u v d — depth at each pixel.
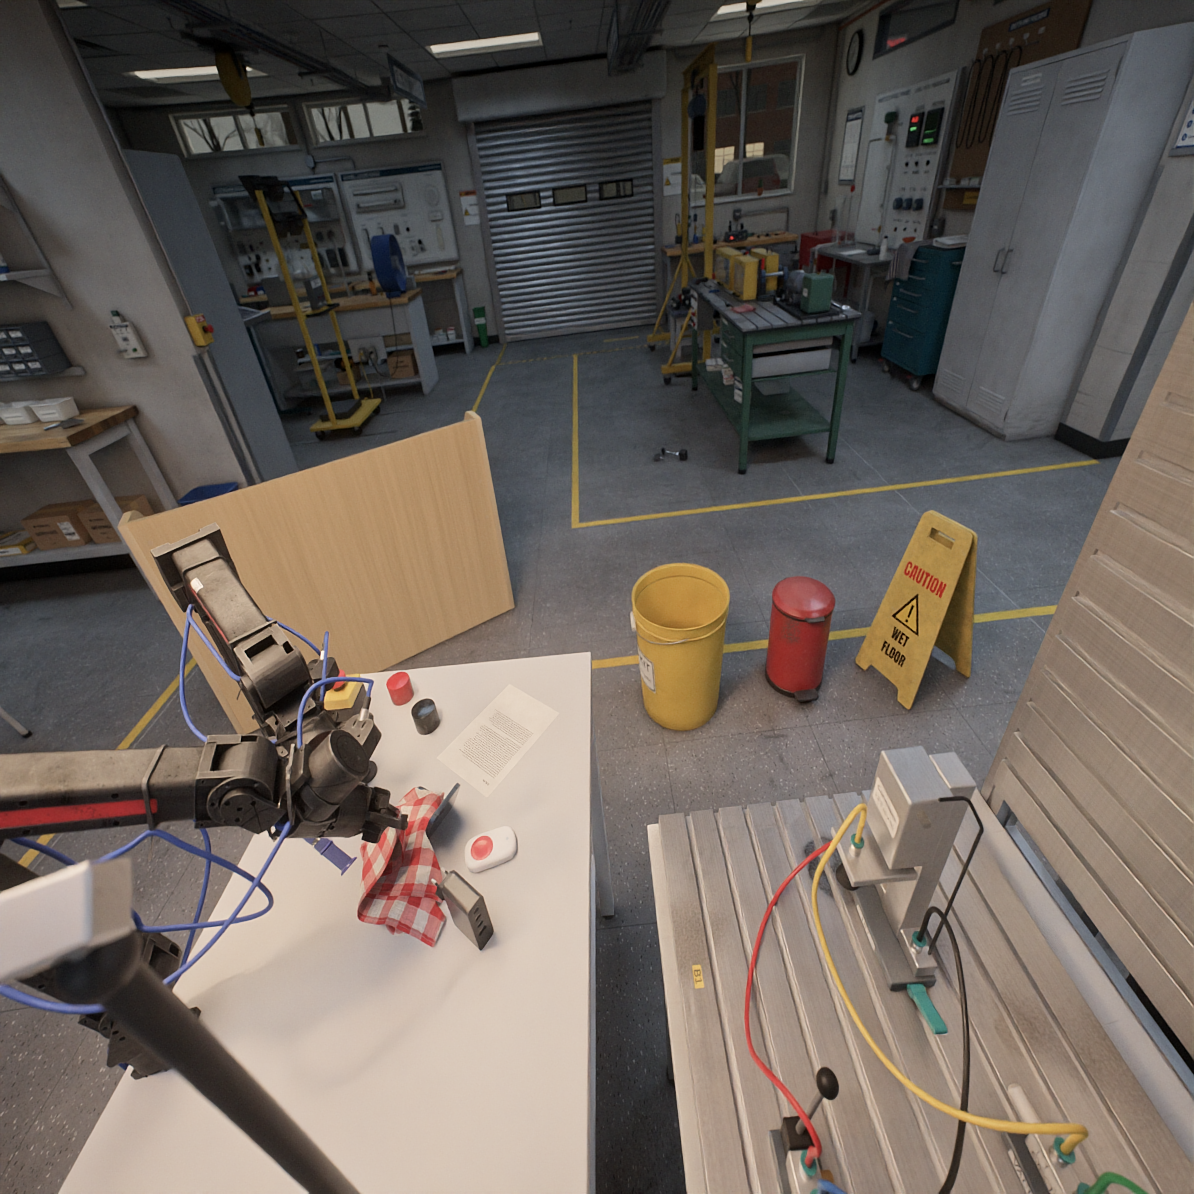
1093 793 0.652
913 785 0.562
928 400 4.625
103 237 2.820
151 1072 0.677
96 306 2.966
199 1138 0.634
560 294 7.778
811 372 3.623
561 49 5.926
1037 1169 0.542
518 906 0.791
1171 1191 0.538
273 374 6.120
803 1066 0.624
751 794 1.922
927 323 4.531
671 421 4.842
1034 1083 0.599
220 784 0.556
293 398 6.465
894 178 5.520
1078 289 3.410
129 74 5.370
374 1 3.971
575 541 3.395
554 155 6.993
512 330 7.987
